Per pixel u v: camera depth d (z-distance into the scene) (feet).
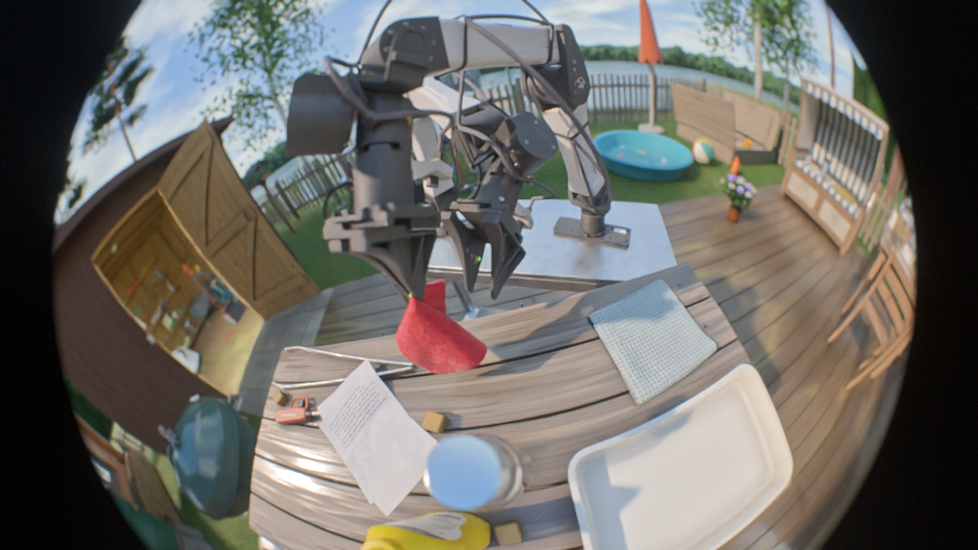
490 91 10.131
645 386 0.887
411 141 0.664
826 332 1.568
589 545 0.456
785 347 2.168
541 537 0.594
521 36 0.678
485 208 0.939
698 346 0.903
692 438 0.660
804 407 1.249
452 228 1.038
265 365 5.247
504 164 0.988
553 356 1.168
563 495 0.707
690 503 0.465
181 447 0.672
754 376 0.607
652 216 1.884
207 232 4.133
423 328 0.916
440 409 1.108
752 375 0.620
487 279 2.021
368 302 5.977
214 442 1.001
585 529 0.508
